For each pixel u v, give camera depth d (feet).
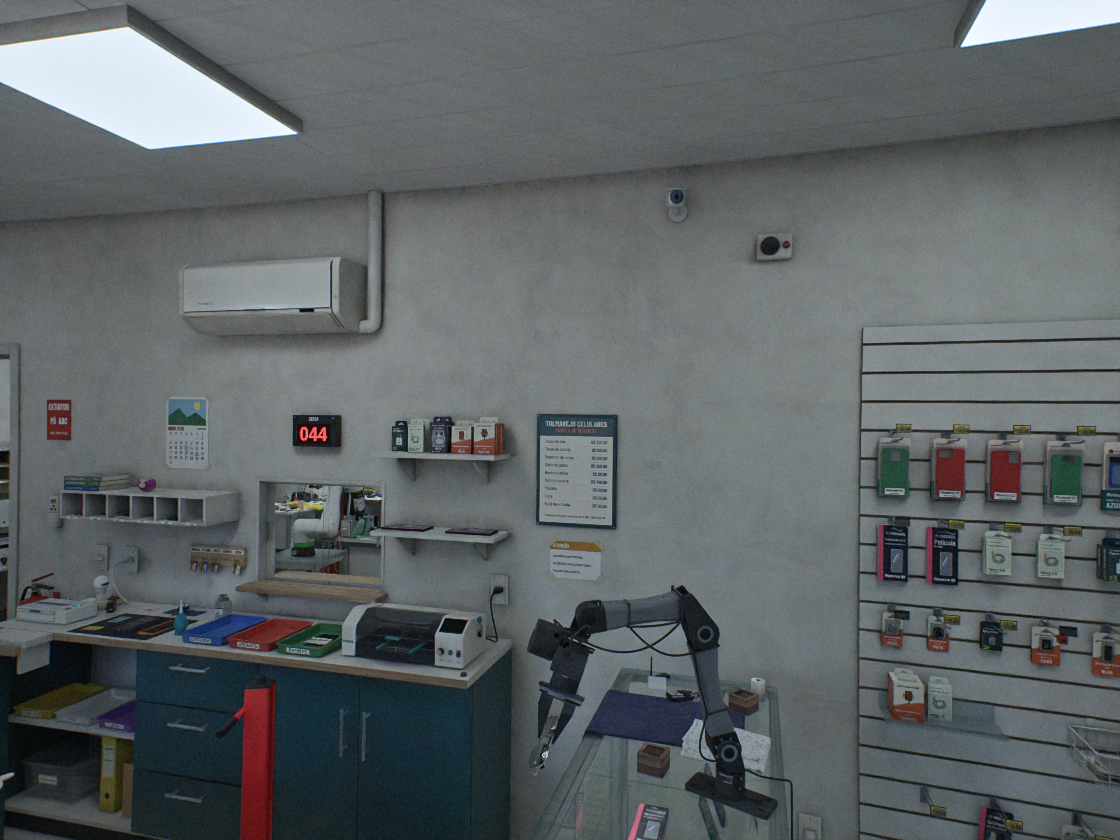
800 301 8.013
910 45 5.729
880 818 7.765
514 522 9.043
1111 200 7.176
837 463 7.910
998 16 5.105
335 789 8.235
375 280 9.420
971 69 6.126
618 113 6.958
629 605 4.808
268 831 6.602
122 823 9.303
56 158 8.572
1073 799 7.257
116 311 10.906
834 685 7.939
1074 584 7.230
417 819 7.930
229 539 10.335
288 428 10.033
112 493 10.106
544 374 8.912
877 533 7.743
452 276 9.276
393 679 8.012
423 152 8.046
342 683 8.206
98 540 11.034
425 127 7.356
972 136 7.518
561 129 7.352
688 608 4.805
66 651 10.646
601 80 6.294
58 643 10.526
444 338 9.316
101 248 10.977
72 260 11.142
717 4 5.164
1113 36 5.663
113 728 9.394
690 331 8.374
